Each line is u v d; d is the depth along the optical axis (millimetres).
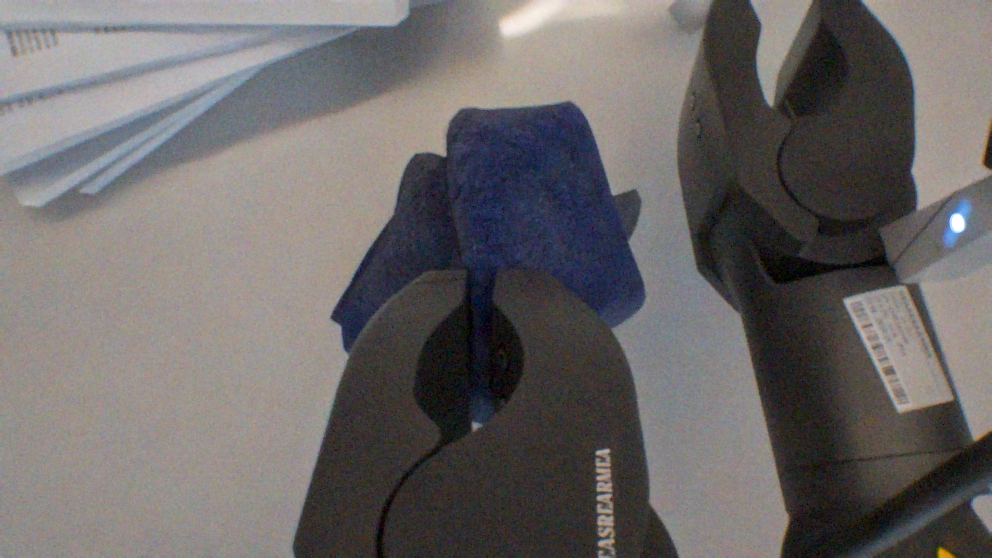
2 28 293
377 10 278
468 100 374
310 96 378
